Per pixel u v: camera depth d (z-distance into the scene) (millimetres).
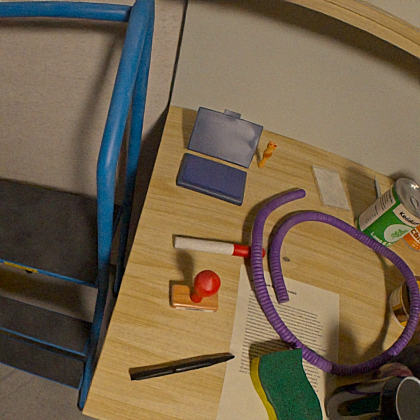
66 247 752
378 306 376
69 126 709
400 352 345
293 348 358
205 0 349
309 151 494
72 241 757
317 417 308
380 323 366
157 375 360
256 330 380
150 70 513
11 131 779
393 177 461
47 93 634
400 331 358
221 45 406
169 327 391
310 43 339
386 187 458
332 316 377
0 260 758
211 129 453
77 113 665
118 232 1086
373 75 328
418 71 277
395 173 451
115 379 371
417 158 397
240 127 434
